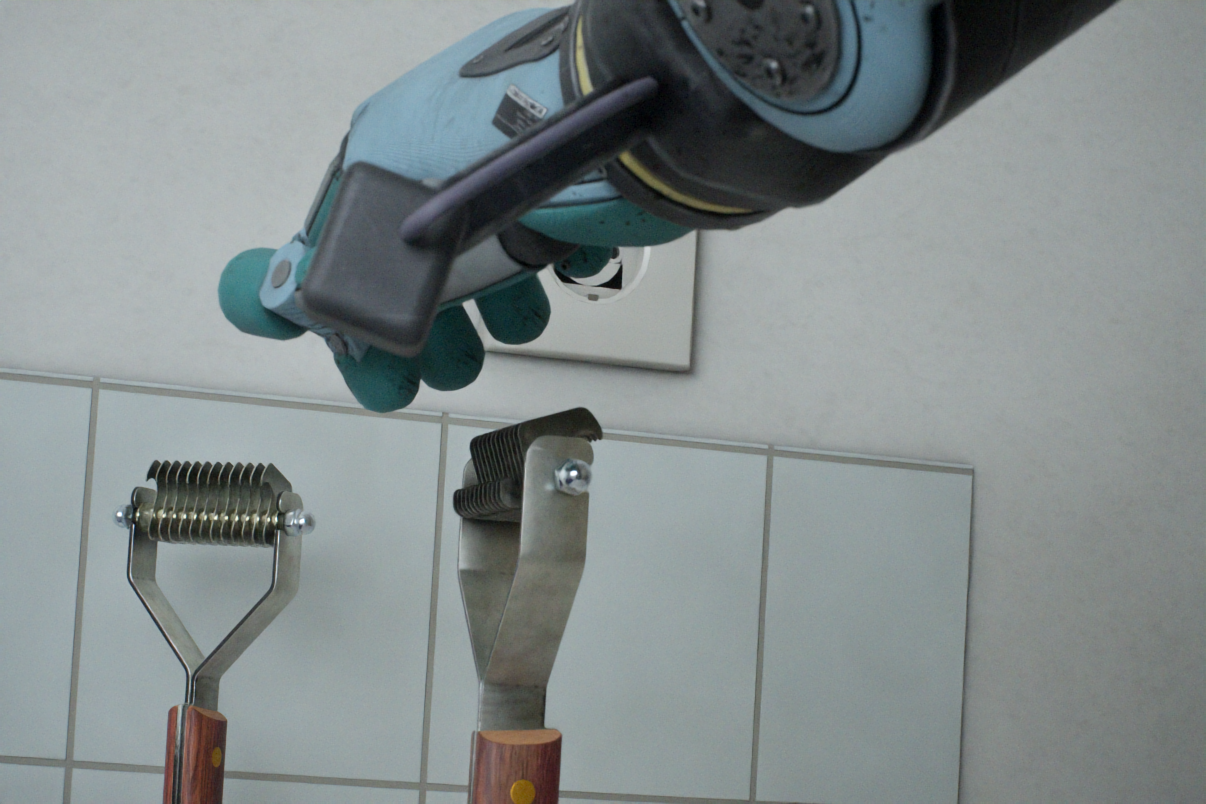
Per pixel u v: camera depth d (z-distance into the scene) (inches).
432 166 22.24
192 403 37.16
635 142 18.93
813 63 16.69
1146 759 41.81
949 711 40.57
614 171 20.32
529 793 25.78
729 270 40.20
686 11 17.51
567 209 21.07
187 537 34.09
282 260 24.27
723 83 18.32
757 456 39.90
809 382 40.46
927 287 41.27
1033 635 41.34
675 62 18.35
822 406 40.50
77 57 37.21
